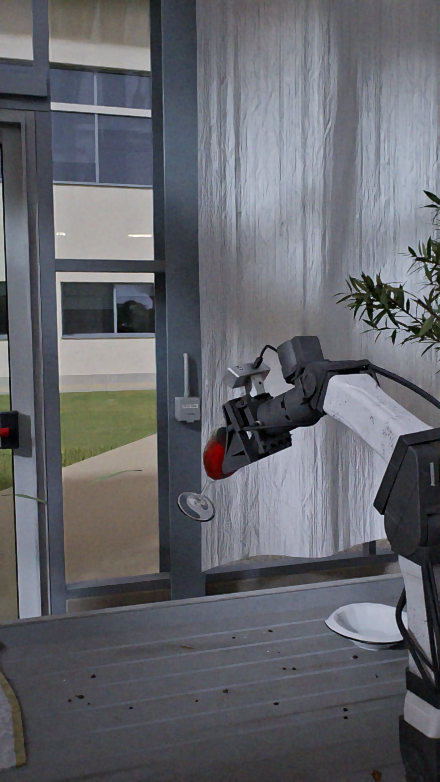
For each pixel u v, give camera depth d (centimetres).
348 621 135.0
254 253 221.6
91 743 99.7
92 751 97.8
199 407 216.9
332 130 217.0
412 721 76.2
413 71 227.9
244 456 104.6
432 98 227.4
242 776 92.1
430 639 71.9
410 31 226.9
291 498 225.7
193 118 215.0
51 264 217.9
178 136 214.1
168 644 130.5
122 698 111.7
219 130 215.0
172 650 128.1
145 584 234.7
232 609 141.8
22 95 209.5
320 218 217.6
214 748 98.3
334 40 215.6
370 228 233.1
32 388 217.6
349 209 228.2
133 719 105.7
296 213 217.5
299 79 213.6
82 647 129.6
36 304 217.4
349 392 86.2
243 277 221.5
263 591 144.6
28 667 122.1
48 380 220.6
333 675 118.4
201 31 208.3
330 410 89.2
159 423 242.1
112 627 135.1
